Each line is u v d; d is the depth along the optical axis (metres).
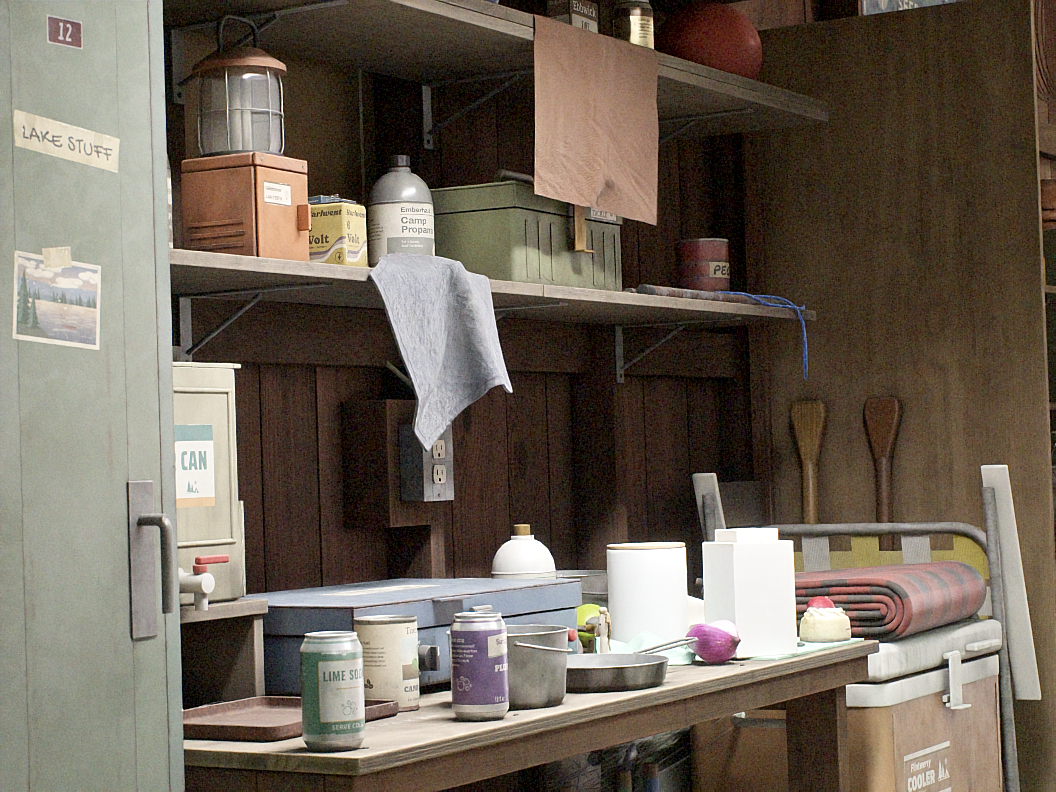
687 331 4.418
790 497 4.513
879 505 4.370
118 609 2.228
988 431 4.293
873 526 4.141
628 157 3.459
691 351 4.426
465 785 3.746
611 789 3.731
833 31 4.470
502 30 3.154
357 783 2.279
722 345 4.545
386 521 3.440
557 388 4.066
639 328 4.246
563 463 4.073
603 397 4.067
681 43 4.061
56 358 2.168
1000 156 4.284
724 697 2.998
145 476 2.272
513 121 3.974
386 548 3.578
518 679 2.625
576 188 3.323
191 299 3.123
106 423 2.225
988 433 4.293
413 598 2.822
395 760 2.312
